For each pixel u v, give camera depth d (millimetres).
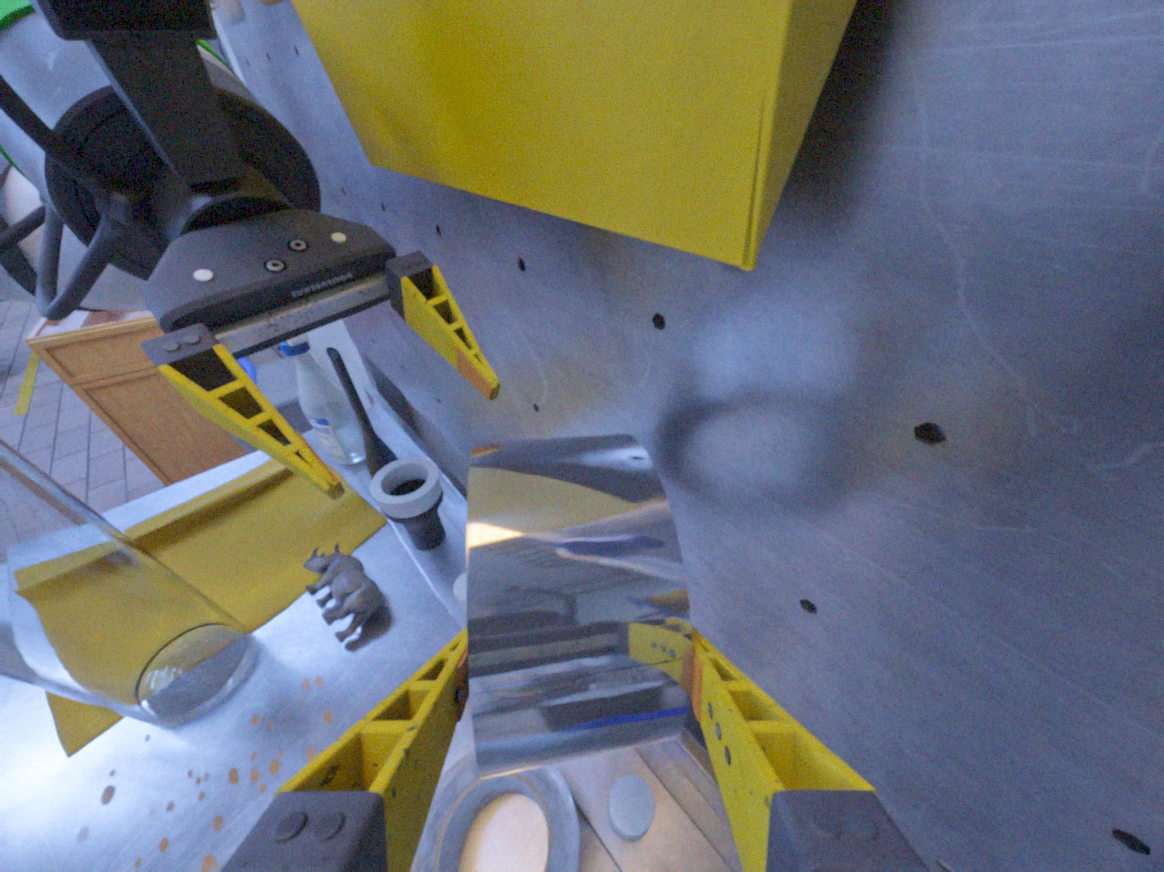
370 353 637
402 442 709
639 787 326
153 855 328
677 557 124
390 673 431
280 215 179
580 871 322
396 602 491
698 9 78
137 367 1371
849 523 147
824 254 116
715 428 175
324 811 69
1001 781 147
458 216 257
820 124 104
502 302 263
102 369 1330
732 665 115
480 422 396
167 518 585
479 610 110
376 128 213
